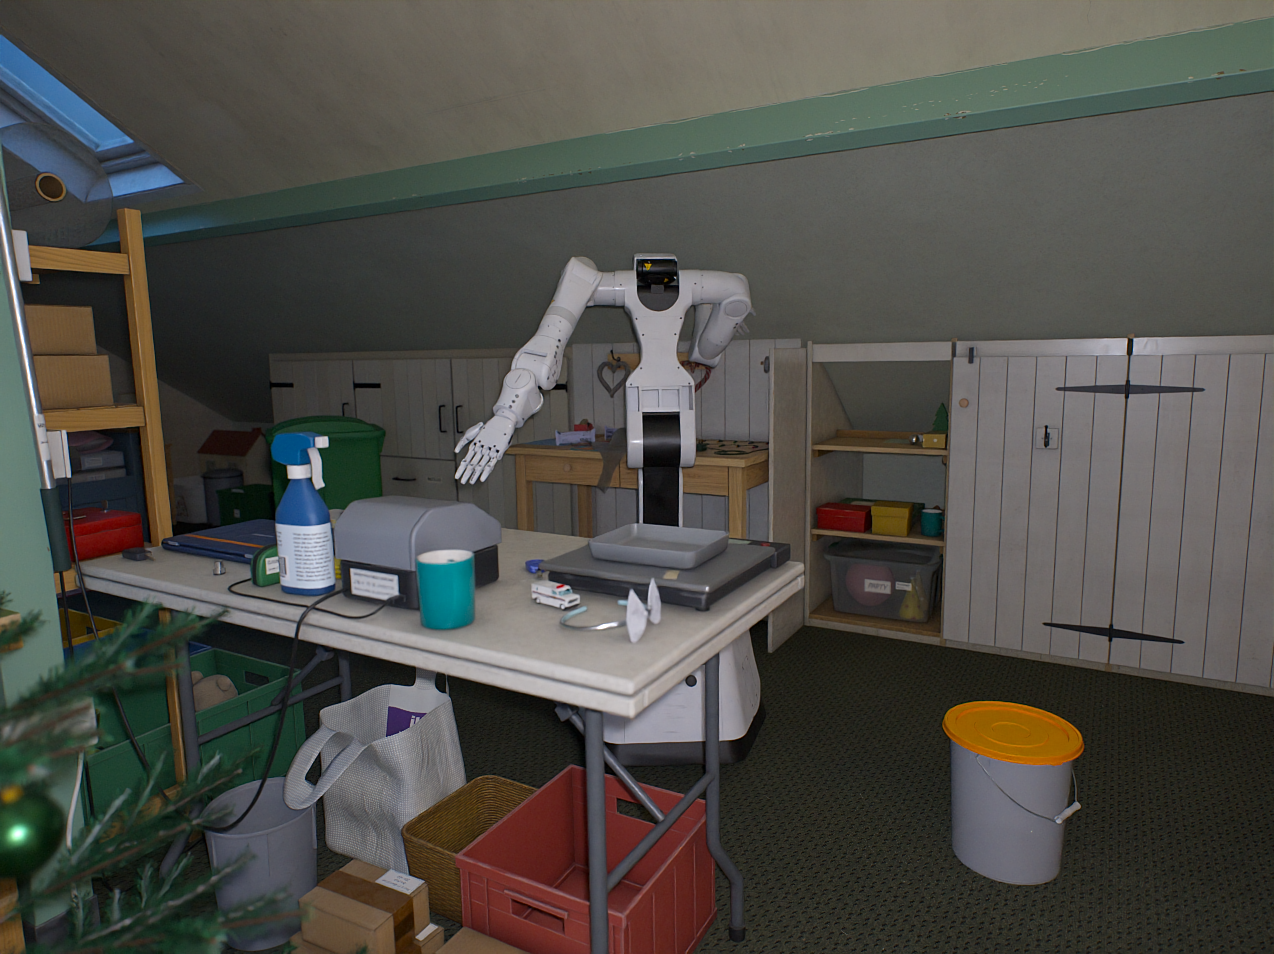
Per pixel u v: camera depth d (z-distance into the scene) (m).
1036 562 2.884
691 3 1.974
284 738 2.195
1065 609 2.857
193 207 3.457
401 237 3.280
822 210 2.515
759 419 3.338
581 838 1.778
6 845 0.572
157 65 2.693
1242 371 2.521
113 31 2.596
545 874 1.698
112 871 1.820
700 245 2.830
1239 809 1.986
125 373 5.674
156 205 3.552
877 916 1.634
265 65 2.560
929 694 2.676
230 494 5.281
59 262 1.626
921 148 2.198
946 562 3.037
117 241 3.654
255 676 2.929
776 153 2.157
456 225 3.102
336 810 1.855
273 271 3.843
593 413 3.736
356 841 1.850
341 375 4.512
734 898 1.562
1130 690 2.679
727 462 2.821
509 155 2.616
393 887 1.465
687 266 2.963
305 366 4.649
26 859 0.580
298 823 1.577
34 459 1.470
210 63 2.617
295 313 4.214
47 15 2.607
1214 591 2.633
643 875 1.711
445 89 2.454
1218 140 1.948
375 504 1.276
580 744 2.376
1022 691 2.686
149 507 1.825
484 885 1.432
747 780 2.160
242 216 3.232
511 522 4.047
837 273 2.778
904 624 3.206
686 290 2.375
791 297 2.973
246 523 1.787
